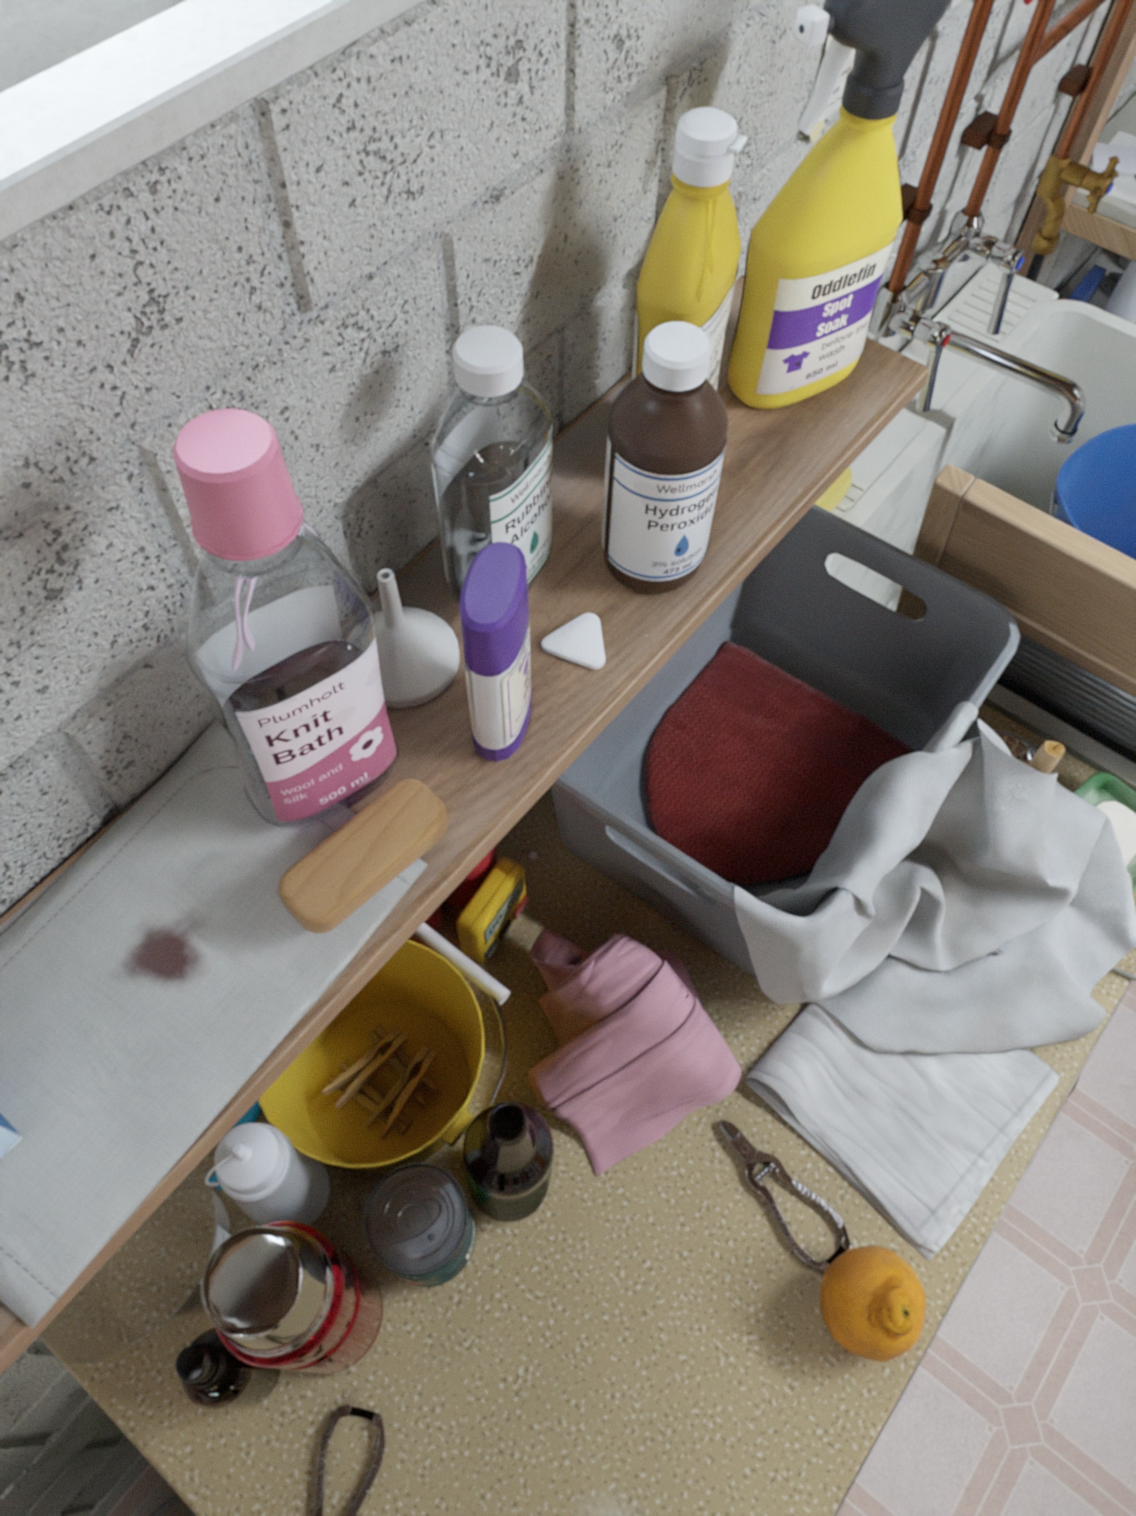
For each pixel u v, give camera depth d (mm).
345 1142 826
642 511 629
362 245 518
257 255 474
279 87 438
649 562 664
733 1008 887
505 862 868
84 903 578
